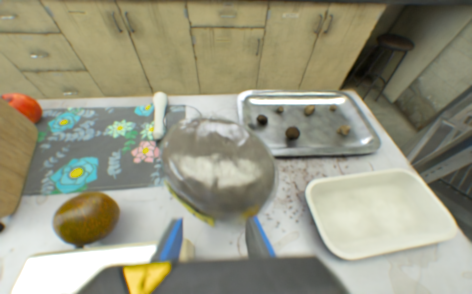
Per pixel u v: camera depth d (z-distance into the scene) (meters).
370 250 0.265
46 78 1.365
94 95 1.521
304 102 0.502
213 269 0.072
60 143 0.393
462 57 1.414
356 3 1.171
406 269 0.285
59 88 1.439
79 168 0.361
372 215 0.328
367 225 0.318
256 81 1.566
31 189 0.332
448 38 1.464
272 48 1.351
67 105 0.464
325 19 1.228
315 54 1.422
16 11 1.036
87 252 0.209
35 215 0.307
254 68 1.467
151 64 1.358
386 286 0.271
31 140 0.377
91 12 1.074
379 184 0.361
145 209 0.321
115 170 0.361
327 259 0.288
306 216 0.326
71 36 1.162
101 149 0.389
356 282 0.272
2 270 0.262
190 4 1.089
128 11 1.087
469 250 0.305
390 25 1.915
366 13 1.223
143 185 0.346
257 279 0.068
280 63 1.454
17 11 1.037
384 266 0.286
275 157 0.397
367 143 0.414
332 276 0.072
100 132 0.416
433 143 0.923
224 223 0.173
